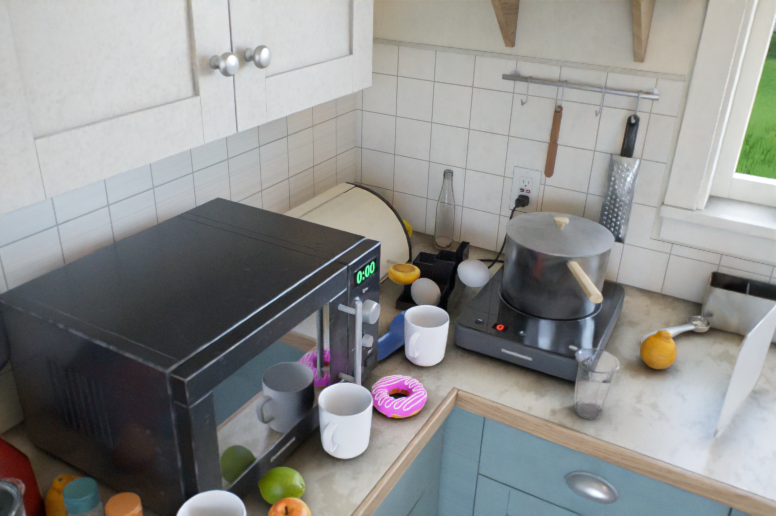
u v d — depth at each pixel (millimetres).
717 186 1648
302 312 1062
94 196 1228
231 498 943
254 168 1604
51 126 777
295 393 1119
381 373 1367
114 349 913
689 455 1181
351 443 1125
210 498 948
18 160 743
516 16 1613
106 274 1095
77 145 803
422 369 1383
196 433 902
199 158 1437
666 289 1686
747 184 1615
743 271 1581
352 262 1166
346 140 1930
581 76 1598
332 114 1836
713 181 1648
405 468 1171
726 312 1527
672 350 1377
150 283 1072
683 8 1447
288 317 1030
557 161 1702
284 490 1025
